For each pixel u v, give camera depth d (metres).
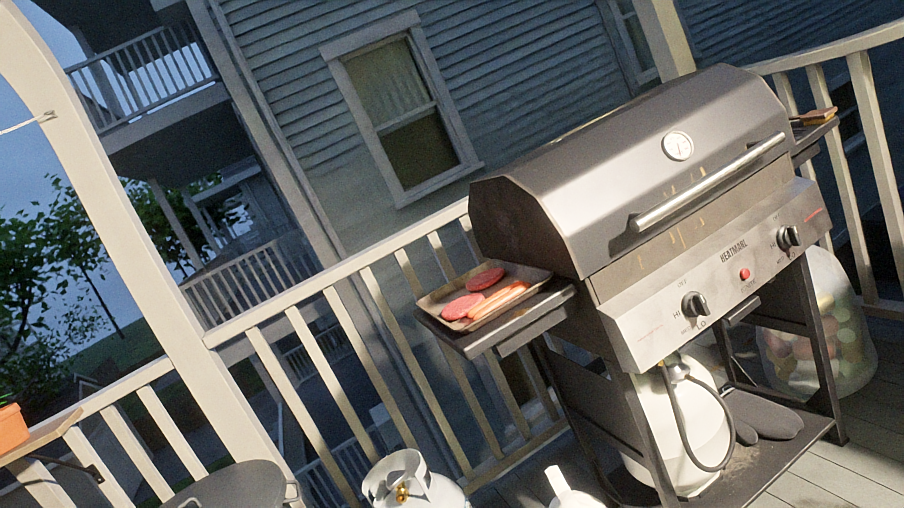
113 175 1.370
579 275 0.954
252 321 1.477
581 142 1.060
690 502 1.321
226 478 1.323
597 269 0.966
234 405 1.473
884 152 1.392
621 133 1.054
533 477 1.844
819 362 1.294
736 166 0.977
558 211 0.951
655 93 1.190
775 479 1.258
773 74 1.584
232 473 1.343
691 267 1.001
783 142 1.106
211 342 1.444
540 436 1.850
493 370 1.781
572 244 0.944
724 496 1.284
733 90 1.096
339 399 1.608
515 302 1.005
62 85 1.258
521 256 1.154
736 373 1.666
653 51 1.958
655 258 1.025
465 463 1.773
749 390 1.607
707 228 1.064
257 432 1.502
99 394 1.359
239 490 1.226
